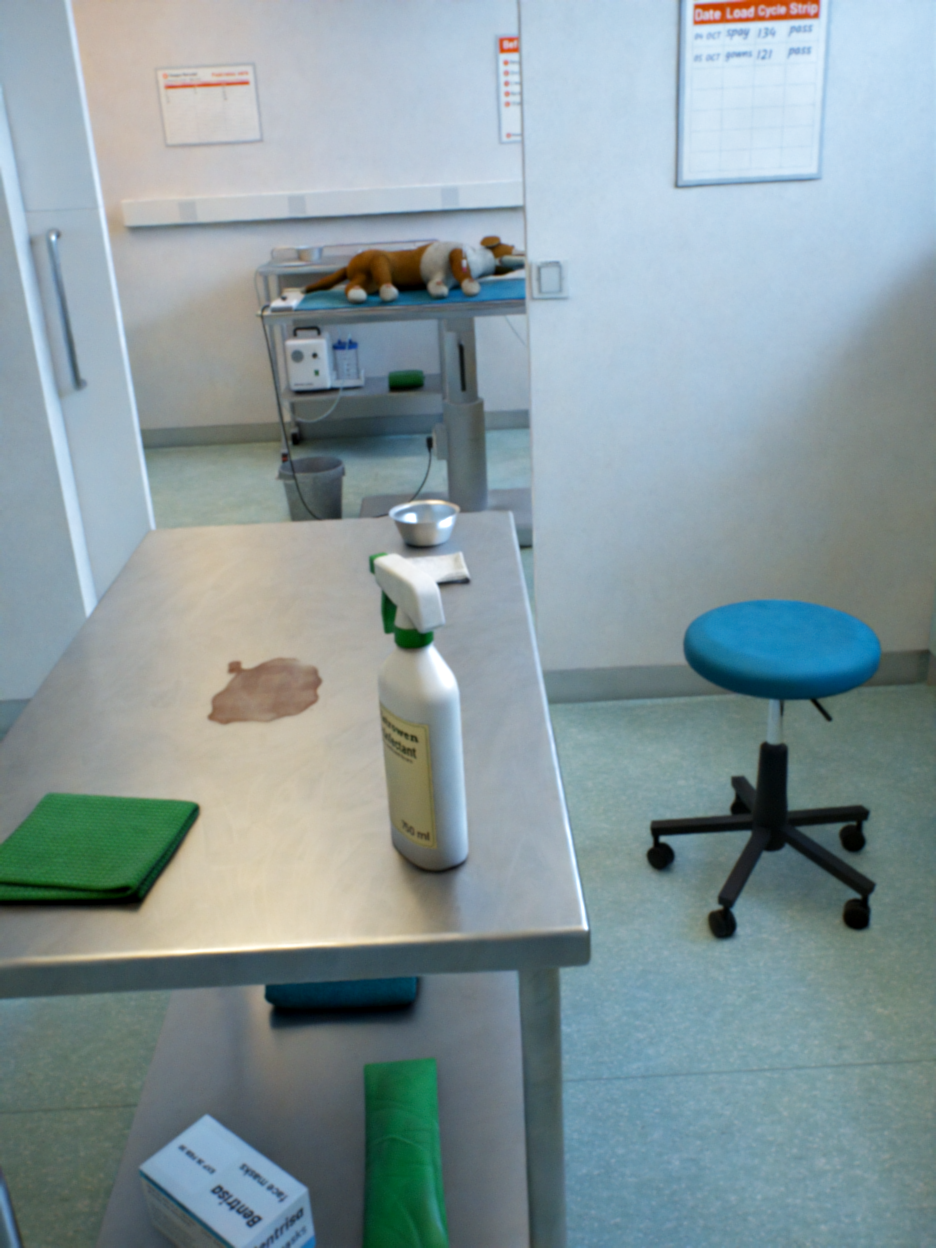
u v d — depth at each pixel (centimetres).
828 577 304.1
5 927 98.3
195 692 137.5
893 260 273.4
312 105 531.4
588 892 240.9
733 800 270.0
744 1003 209.2
